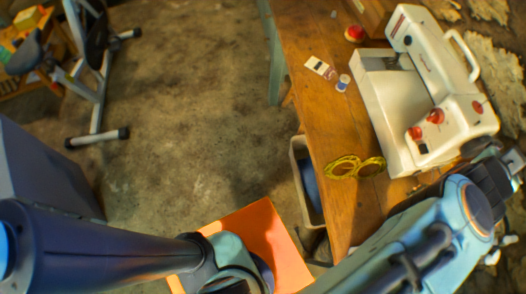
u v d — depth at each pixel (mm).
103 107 1514
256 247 619
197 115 1507
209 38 1760
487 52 577
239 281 329
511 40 491
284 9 835
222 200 1320
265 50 1726
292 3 852
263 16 1592
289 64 732
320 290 89
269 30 1459
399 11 502
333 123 661
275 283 586
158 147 1420
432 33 462
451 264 89
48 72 964
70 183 1087
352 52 766
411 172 574
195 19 1844
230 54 1702
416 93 624
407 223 106
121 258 153
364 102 685
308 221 1121
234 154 1421
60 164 1094
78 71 1211
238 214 649
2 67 1098
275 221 646
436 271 81
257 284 404
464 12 638
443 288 84
